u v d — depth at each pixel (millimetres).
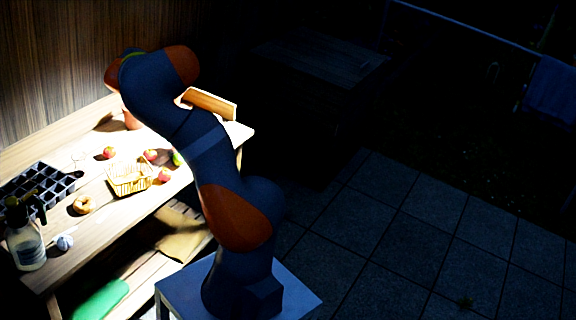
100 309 2034
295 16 3658
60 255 1469
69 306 2009
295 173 3373
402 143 4089
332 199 3318
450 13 7561
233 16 2900
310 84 2961
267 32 3373
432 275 2879
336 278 2741
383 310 2602
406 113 4557
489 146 4339
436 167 3878
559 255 3222
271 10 3278
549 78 3208
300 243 2923
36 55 1721
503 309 2729
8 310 1891
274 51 3121
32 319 1949
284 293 1512
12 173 1723
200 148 1155
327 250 2913
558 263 3148
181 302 1414
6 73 1632
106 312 2037
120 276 2239
